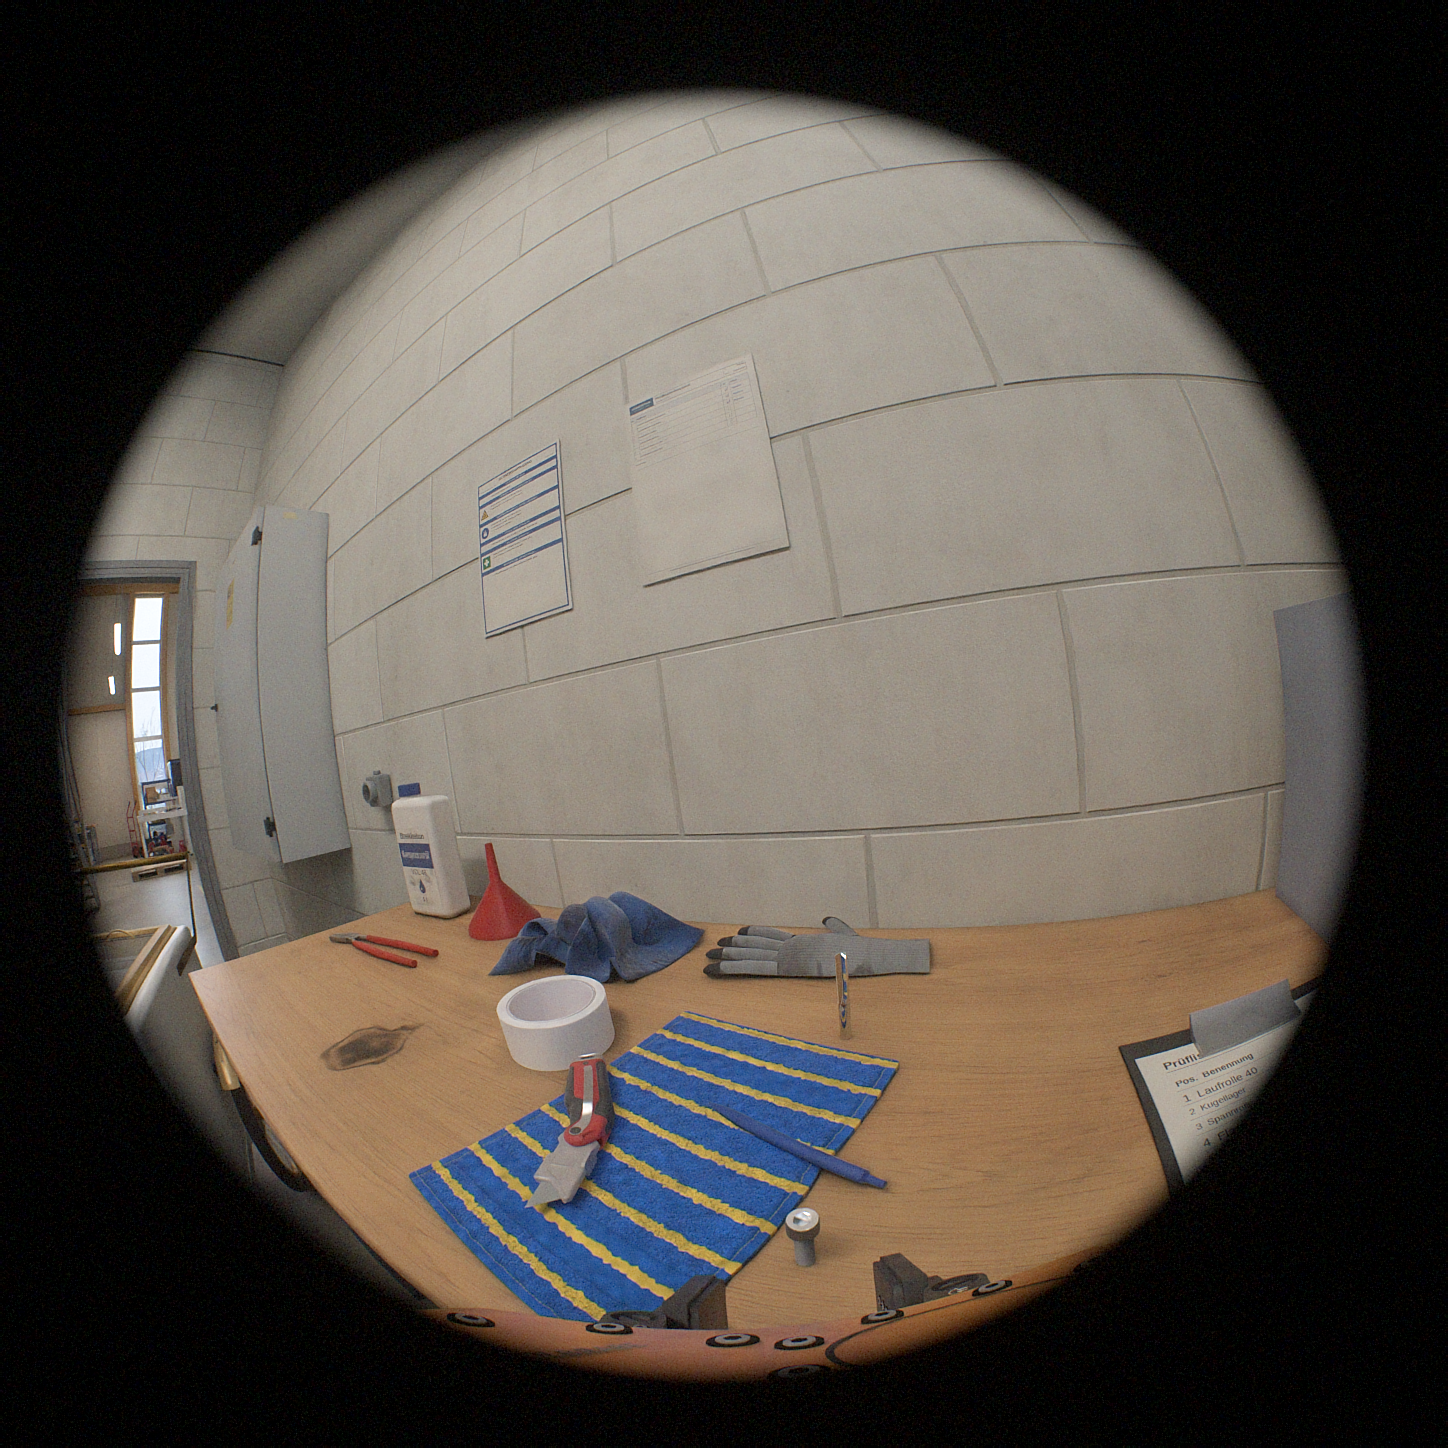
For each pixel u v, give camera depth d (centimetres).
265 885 164.3
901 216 46.6
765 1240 18.6
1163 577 41.6
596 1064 35.0
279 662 104.5
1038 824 50.5
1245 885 37.9
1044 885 50.3
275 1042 36.2
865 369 53.6
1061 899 49.4
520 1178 23.9
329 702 117.6
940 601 53.6
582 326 72.1
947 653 53.7
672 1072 36.0
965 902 54.6
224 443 142.5
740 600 64.1
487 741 87.6
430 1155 25.3
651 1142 27.9
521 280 78.6
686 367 64.3
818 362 56.0
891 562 55.4
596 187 68.8
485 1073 36.7
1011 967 42.8
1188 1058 20.8
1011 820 52.0
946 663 53.8
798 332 56.5
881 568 56.0
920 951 48.8
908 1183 21.2
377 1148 24.8
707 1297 6.7
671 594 68.4
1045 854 50.2
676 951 60.5
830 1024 40.6
